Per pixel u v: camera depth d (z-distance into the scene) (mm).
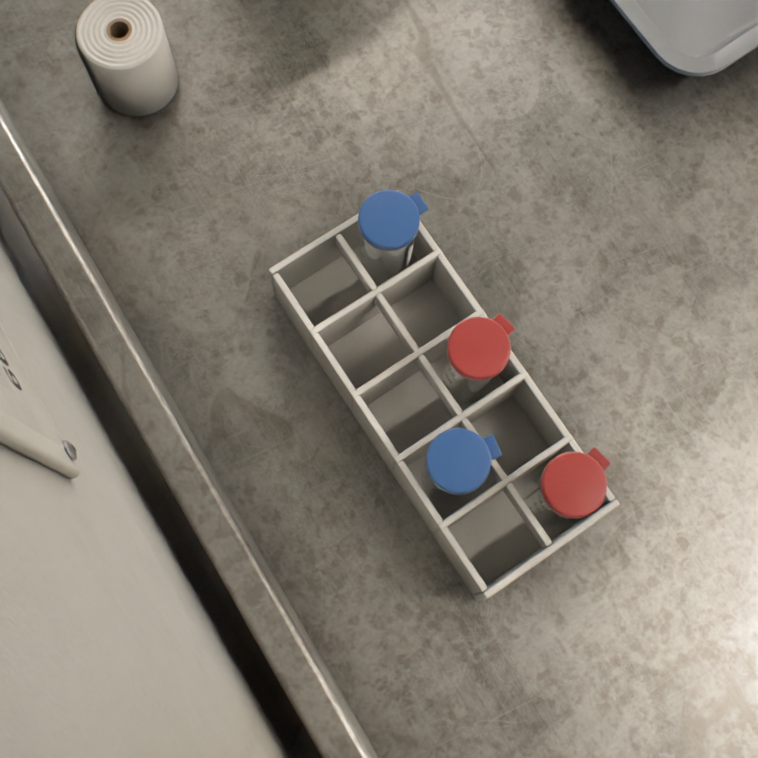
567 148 635
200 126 630
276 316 603
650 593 571
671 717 556
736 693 560
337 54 645
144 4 586
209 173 623
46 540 273
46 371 445
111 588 319
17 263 569
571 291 613
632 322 609
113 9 584
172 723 295
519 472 540
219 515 495
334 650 559
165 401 509
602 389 599
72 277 521
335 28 650
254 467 581
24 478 289
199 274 608
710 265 619
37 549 259
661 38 622
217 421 587
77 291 519
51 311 598
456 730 551
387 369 552
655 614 569
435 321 601
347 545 572
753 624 569
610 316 610
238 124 632
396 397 589
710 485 587
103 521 372
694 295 614
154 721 276
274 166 626
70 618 252
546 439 579
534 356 602
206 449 583
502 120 638
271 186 622
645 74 649
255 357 597
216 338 599
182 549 559
